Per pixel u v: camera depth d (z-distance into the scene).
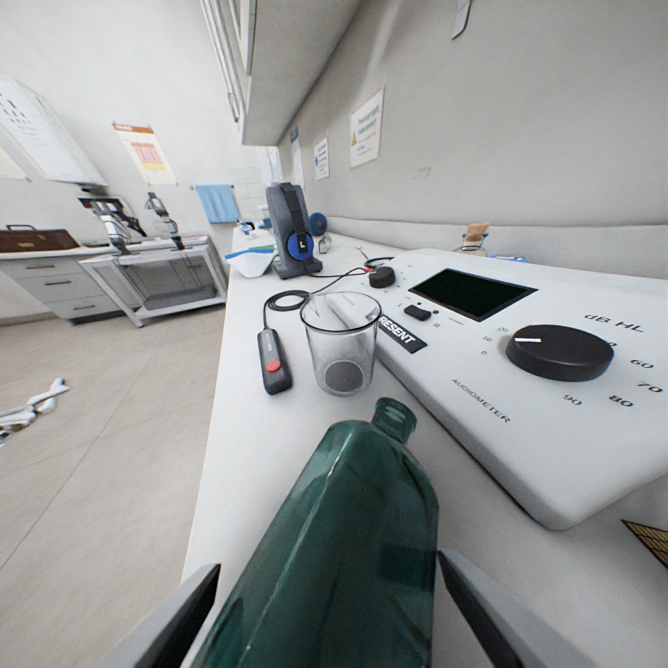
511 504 0.127
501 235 0.416
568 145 0.337
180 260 2.348
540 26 0.347
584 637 0.098
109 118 2.022
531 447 0.122
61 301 2.194
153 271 2.312
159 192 2.325
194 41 2.002
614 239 0.312
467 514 0.124
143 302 2.145
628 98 0.297
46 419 1.307
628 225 0.311
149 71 1.987
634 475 0.109
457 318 0.207
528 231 0.381
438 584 0.106
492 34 0.392
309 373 0.225
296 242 0.441
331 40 0.736
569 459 0.115
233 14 0.781
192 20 1.962
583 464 0.113
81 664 0.640
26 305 2.442
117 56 1.915
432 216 0.557
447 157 0.489
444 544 0.115
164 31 1.938
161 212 1.823
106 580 0.738
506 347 0.164
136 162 2.177
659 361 0.137
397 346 0.205
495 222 0.433
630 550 0.116
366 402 0.187
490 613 0.065
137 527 0.824
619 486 0.107
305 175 1.361
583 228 0.330
